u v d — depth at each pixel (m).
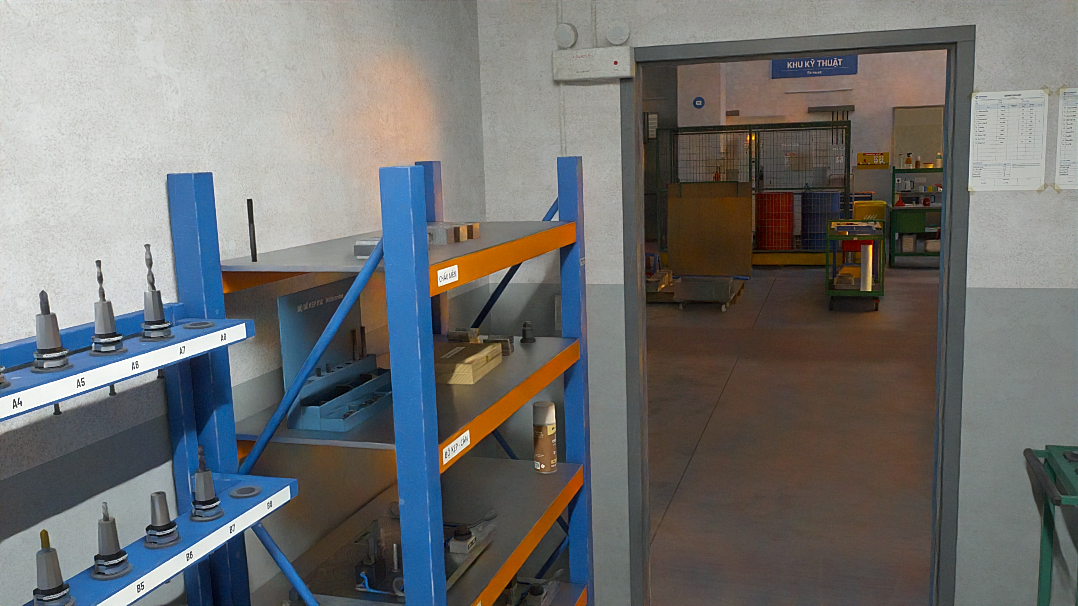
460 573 2.062
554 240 2.474
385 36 2.626
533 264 3.373
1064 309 2.889
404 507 1.728
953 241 2.951
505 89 3.300
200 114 1.873
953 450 3.051
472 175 3.262
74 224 1.568
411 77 2.789
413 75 2.801
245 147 2.016
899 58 17.036
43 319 1.316
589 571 2.846
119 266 1.668
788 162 17.509
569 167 2.654
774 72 17.695
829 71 17.408
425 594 1.744
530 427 3.479
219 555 1.871
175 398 1.767
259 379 2.077
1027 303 2.917
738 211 12.593
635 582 3.454
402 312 1.665
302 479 2.250
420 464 1.703
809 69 17.505
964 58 2.859
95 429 1.619
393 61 2.675
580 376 2.745
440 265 1.768
